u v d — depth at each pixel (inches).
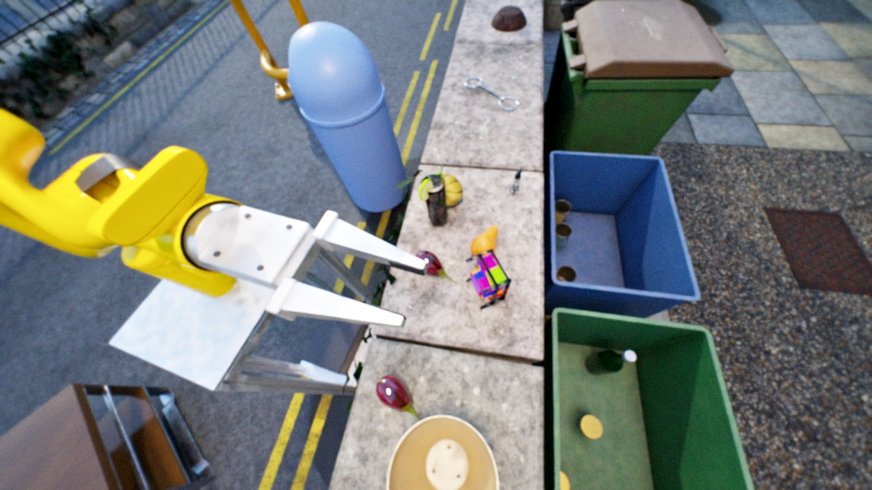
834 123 85.02
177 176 8.71
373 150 63.01
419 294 28.09
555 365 27.36
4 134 9.57
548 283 34.54
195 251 9.27
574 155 40.74
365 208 80.42
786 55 102.50
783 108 89.53
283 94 111.04
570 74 42.59
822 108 88.54
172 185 8.65
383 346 25.85
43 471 40.44
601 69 39.80
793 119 86.93
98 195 10.91
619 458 34.01
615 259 46.51
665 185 36.96
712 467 25.36
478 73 45.85
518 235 30.57
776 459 48.83
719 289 63.63
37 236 16.39
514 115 40.16
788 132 84.57
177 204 8.93
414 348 25.78
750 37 109.53
